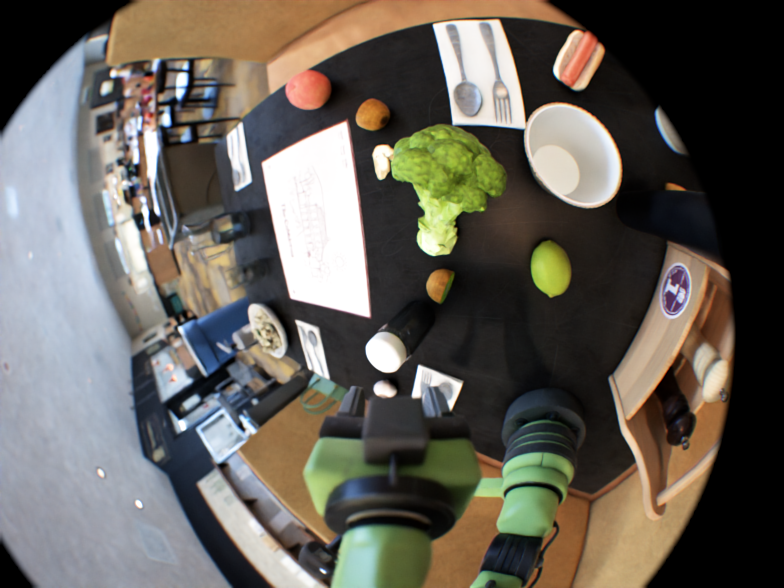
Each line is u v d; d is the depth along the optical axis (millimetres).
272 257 627
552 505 146
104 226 4625
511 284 260
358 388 191
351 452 110
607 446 184
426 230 254
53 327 1393
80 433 986
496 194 165
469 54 87
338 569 60
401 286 400
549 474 175
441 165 147
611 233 112
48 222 1251
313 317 640
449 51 98
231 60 780
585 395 217
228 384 5035
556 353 244
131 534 772
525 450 230
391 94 200
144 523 1055
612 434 175
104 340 3655
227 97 1110
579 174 109
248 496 2324
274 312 751
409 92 184
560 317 221
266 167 446
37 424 448
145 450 2795
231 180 567
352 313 523
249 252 704
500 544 149
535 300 242
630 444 84
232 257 2498
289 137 357
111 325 4784
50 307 1381
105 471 1055
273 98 306
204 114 1382
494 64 78
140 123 775
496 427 388
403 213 321
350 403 168
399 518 74
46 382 740
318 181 385
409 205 306
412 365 479
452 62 111
